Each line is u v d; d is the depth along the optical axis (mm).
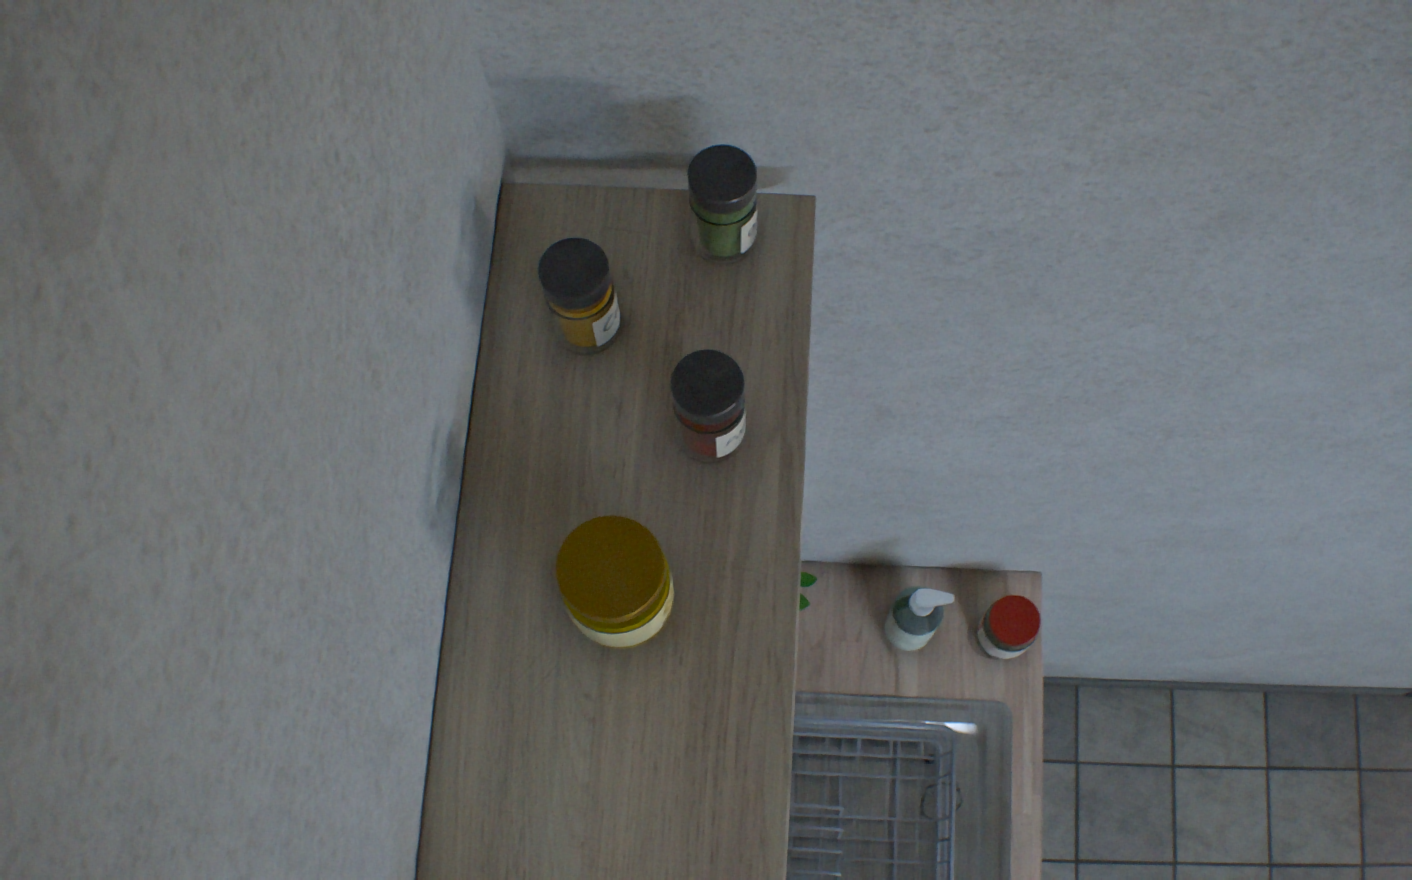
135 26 426
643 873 862
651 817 874
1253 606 2245
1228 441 1533
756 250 1007
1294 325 1242
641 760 886
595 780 882
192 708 506
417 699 857
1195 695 2938
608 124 1003
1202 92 913
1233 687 2894
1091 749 2904
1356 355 1293
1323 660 2631
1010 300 1235
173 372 477
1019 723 2026
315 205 618
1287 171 997
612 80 949
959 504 1808
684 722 894
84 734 419
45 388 387
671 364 978
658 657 908
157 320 461
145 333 453
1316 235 1083
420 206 803
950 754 2015
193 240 487
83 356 410
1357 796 2856
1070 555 2009
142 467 456
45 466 390
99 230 414
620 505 944
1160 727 2916
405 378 794
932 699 2037
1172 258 1139
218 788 534
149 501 463
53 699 399
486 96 961
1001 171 1030
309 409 628
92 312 414
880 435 1582
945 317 1278
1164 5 830
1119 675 2854
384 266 737
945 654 2062
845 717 2031
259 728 579
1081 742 2909
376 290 725
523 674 906
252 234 544
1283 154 976
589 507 943
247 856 567
